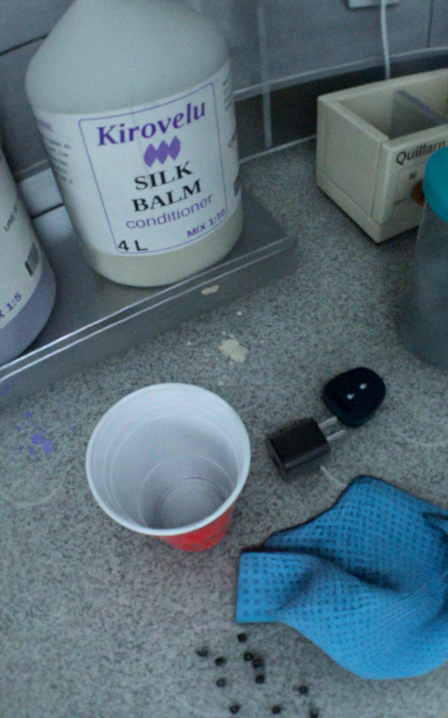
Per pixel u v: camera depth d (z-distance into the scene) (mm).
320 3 521
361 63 608
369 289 506
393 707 298
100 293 478
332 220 564
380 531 370
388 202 488
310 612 290
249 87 574
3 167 361
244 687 319
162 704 315
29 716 308
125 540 390
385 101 519
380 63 607
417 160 460
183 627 348
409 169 464
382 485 393
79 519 401
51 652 340
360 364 460
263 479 410
